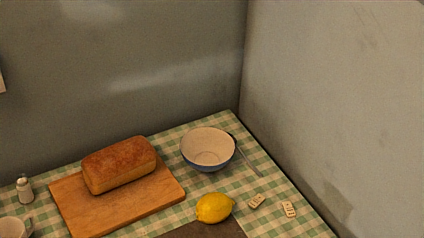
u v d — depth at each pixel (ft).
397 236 4.067
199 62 5.104
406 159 3.719
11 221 4.185
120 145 4.620
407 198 3.835
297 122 4.829
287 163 5.222
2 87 4.051
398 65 3.512
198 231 4.490
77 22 4.208
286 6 4.426
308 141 4.764
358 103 3.992
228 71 5.372
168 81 5.057
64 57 4.343
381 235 4.241
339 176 4.504
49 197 4.692
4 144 4.574
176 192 4.691
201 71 5.189
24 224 4.114
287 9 4.426
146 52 4.721
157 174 4.830
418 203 3.749
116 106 4.930
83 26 4.255
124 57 4.637
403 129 3.654
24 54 4.151
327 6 3.964
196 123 5.429
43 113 4.577
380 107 3.791
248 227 4.543
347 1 3.756
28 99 4.418
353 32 3.800
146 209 4.548
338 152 4.411
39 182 4.807
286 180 4.932
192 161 4.991
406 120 3.603
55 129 4.745
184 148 4.985
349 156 4.294
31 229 4.325
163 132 5.319
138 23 4.494
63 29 4.185
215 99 5.529
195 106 5.446
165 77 5.008
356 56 3.850
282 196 4.796
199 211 4.436
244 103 5.641
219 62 5.234
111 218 4.468
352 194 4.418
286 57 4.661
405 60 3.444
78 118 4.797
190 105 5.402
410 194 3.793
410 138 3.622
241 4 4.921
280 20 4.567
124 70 4.723
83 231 4.366
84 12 4.184
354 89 3.983
